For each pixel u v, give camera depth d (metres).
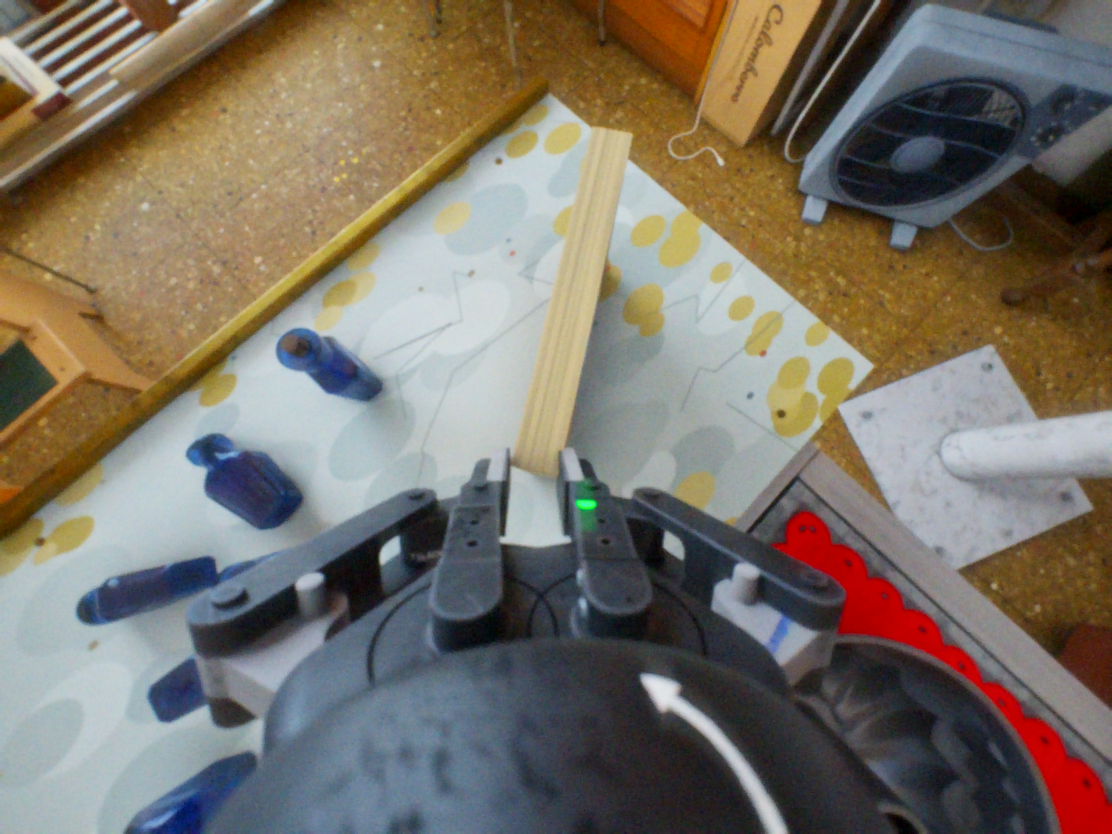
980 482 0.943
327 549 0.088
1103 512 0.942
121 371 0.903
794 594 0.080
